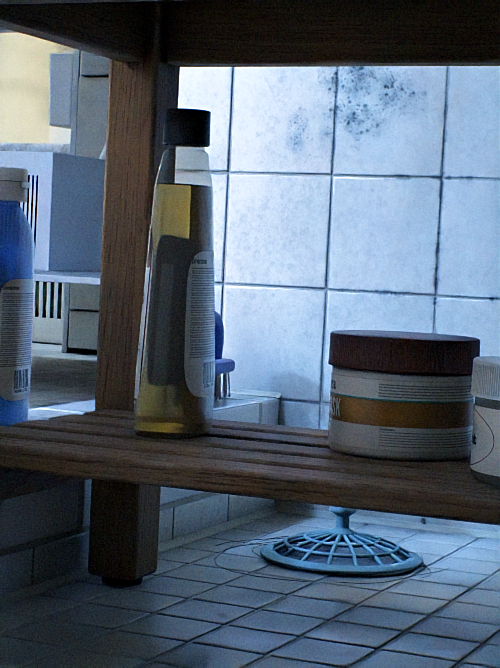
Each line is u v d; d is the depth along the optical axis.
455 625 1.040
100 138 3.954
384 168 1.413
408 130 1.403
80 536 1.132
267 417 1.436
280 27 1.052
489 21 0.995
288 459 0.873
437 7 1.009
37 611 1.023
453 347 0.889
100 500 1.107
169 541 1.265
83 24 0.997
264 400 1.433
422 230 1.400
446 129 1.389
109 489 1.104
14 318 1.082
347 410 0.902
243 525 1.383
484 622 1.054
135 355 1.093
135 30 1.064
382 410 0.888
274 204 1.460
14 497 1.046
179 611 1.042
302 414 1.455
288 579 1.162
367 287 1.423
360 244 1.425
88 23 1.003
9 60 4.795
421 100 1.397
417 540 1.350
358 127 1.423
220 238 1.485
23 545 1.063
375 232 1.419
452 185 1.387
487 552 1.309
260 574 1.175
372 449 0.892
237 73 1.472
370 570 1.183
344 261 1.432
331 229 1.437
